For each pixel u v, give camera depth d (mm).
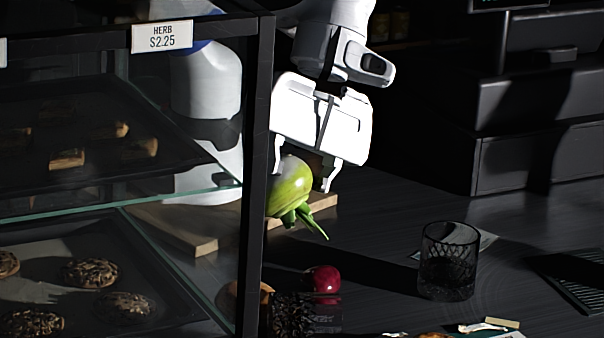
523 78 2451
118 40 1558
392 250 2251
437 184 2499
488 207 2424
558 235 2340
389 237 2293
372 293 2116
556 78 2484
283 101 1742
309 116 1776
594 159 2556
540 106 2490
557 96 2500
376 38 4444
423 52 2642
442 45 2681
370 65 1784
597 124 2528
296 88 1754
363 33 1798
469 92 2438
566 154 2519
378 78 1790
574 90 2514
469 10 2358
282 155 1802
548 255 2262
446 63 2497
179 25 1582
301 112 1766
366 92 2709
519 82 2448
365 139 1853
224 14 1629
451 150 2480
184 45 1594
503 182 2474
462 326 2030
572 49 2538
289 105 1750
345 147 1827
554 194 2492
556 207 2442
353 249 2245
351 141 1835
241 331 1788
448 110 2502
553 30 2497
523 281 2181
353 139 1837
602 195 2501
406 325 2034
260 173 1710
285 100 1748
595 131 2532
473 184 2443
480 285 2161
